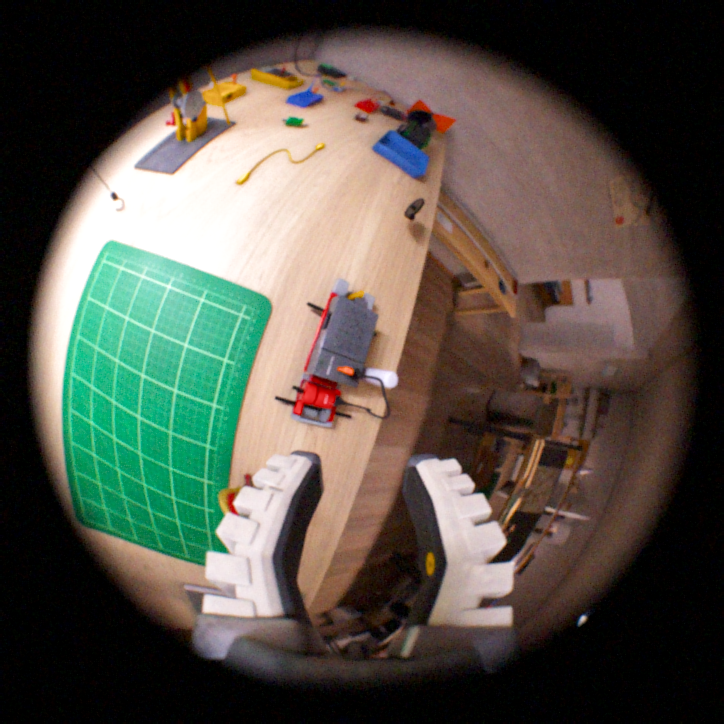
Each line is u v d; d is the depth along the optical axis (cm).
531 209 62.0
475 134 37.2
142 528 8.9
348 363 22.1
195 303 17.0
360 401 28.6
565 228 56.5
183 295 16.0
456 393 165.5
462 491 5.9
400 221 30.9
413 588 131.0
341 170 24.4
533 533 280.8
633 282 103.0
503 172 50.9
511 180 52.8
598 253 49.9
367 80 21.2
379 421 30.4
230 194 16.9
